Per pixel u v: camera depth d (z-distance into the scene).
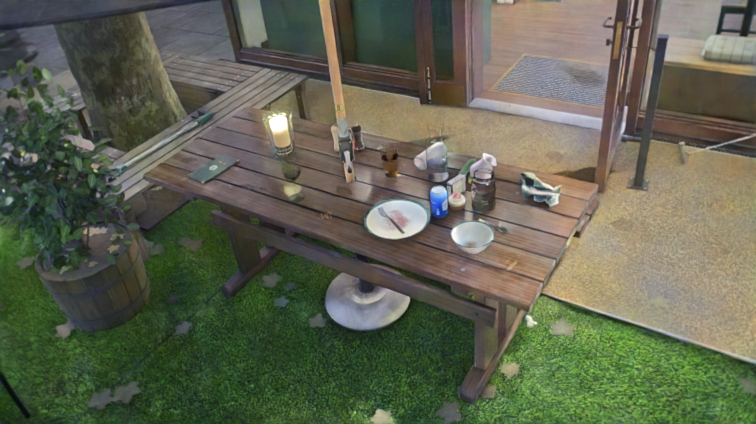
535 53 5.543
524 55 5.530
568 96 4.811
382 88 5.325
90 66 3.902
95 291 3.077
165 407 2.827
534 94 4.901
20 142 2.616
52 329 3.329
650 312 2.947
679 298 2.998
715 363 2.686
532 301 2.060
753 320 2.839
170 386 2.914
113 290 3.137
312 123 3.276
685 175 3.802
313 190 2.750
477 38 4.704
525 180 2.588
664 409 2.533
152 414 2.793
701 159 3.921
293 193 2.748
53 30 7.779
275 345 3.059
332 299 3.146
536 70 5.256
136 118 4.146
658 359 2.731
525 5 6.582
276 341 3.080
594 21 5.999
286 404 2.752
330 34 2.389
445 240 2.364
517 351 2.854
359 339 3.026
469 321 3.039
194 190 2.863
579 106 4.660
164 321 3.287
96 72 3.924
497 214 2.459
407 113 4.881
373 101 5.122
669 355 2.747
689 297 2.996
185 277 3.564
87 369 3.069
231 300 3.361
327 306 3.153
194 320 3.267
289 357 2.986
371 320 3.016
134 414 2.814
